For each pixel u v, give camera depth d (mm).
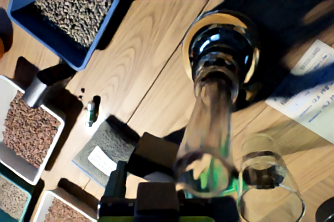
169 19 306
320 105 302
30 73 408
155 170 251
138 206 152
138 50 336
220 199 422
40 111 428
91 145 418
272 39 284
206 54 207
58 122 433
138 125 396
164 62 334
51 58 382
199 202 189
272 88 311
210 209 182
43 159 499
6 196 587
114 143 397
